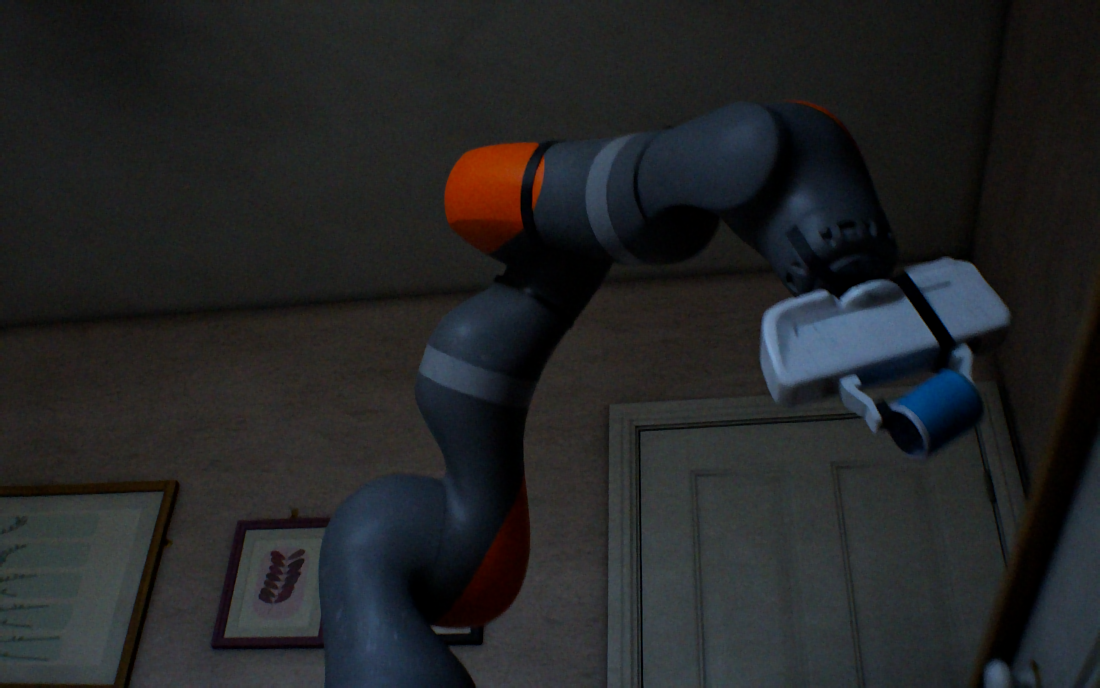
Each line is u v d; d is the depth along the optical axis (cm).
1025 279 244.1
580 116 267.6
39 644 259.6
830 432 269.2
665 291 303.7
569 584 253.4
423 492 137.6
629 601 247.0
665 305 300.7
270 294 316.2
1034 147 229.8
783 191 98.8
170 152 279.2
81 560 273.1
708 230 118.0
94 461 293.7
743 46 251.4
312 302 318.1
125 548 273.7
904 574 244.0
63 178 286.3
